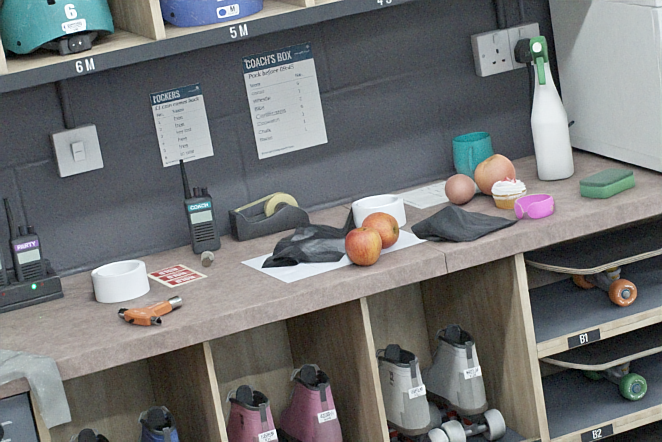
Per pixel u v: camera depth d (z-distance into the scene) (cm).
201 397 321.1
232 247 349.6
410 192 367.9
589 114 367.8
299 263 330.3
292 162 362.8
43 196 345.1
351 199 369.1
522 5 375.7
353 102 365.5
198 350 314.5
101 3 318.0
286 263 330.1
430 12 368.2
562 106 357.8
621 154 359.3
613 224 333.5
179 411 340.9
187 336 306.2
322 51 361.0
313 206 366.2
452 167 376.3
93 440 319.4
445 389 345.1
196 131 353.9
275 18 321.5
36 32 312.7
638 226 366.6
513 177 352.7
